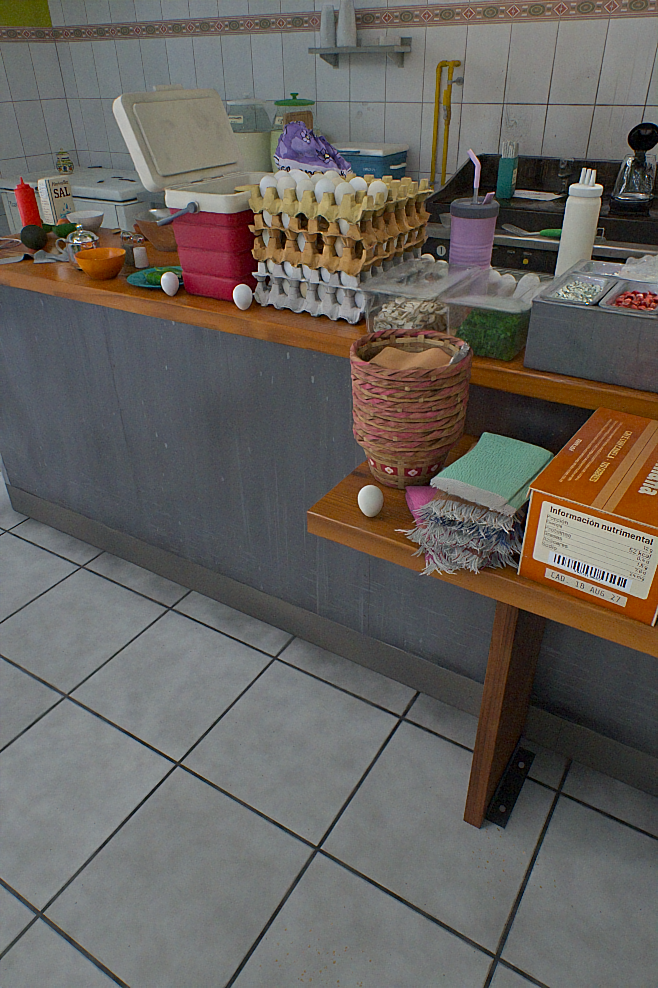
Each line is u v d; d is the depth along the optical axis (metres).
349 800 1.545
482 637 1.593
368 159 3.163
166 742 1.686
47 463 2.281
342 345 1.381
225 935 1.311
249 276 1.570
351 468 1.563
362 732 1.701
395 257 1.515
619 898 1.356
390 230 1.433
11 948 1.298
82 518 2.322
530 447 1.080
